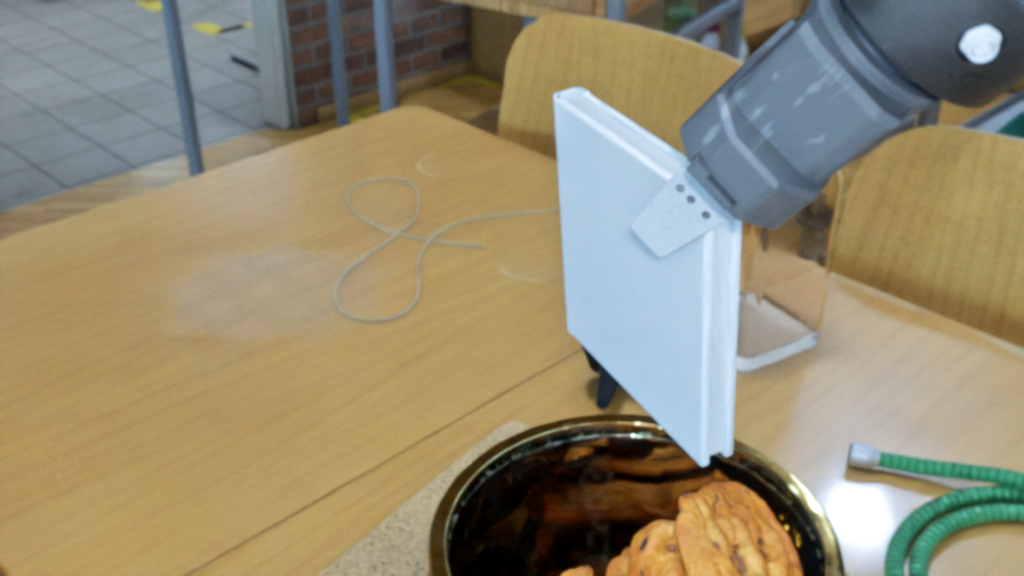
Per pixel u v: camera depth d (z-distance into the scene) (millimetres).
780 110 411
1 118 3510
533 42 1497
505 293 1126
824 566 552
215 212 1288
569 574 604
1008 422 939
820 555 562
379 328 1071
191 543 820
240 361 1024
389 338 1056
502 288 1135
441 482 870
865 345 1040
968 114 3488
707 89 1338
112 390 986
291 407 963
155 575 793
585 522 681
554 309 1099
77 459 904
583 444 658
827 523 574
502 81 3750
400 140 1468
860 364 1014
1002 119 1985
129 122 3478
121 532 831
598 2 1663
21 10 4508
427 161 1409
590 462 662
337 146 1452
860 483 873
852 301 1109
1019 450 907
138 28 4302
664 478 662
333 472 888
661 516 675
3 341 1056
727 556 537
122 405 967
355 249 1209
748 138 412
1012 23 360
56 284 1148
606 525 684
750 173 411
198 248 1213
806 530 588
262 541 821
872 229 1190
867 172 1174
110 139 3362
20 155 3261
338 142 1463
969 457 900
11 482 881
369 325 1076
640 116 1429
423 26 3625
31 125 3459
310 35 3330
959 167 1124
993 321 1143
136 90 3720
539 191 1331
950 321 1076
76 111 3559
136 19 4402
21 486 877
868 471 885
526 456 642
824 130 406
